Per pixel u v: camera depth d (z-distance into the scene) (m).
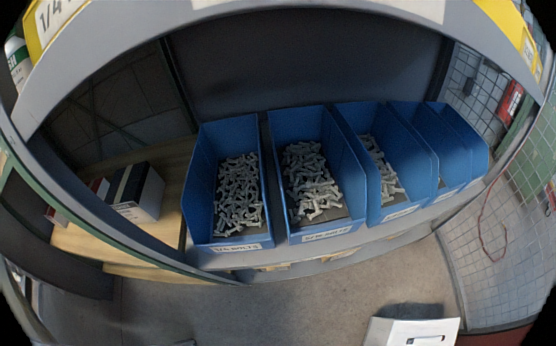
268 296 0.653
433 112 0.389
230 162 0.462
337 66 0.470
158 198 0.407
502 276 0.340
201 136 0.394
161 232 0.361
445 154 0.352
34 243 0.205
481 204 0.715
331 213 0.350
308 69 0.474
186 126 0.586
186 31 0.335
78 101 0.368
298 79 0.496
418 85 0.522
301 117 0.431
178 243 0.344
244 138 0.458
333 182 0.372
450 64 0.404
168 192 0.437
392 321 0.369
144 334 0.481
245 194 0.397
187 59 0.395
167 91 0.470
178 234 0.357
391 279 0.620
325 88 0.528
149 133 0.572
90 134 0.490
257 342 0.516
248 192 0.402
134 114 0.497
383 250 0.617
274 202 0.394
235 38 0.379
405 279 0.602
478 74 0.420
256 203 0.382
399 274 0.625
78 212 0.106
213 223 0.367
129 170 0.367
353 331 0.503
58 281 0.267
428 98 0.549
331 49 0.427
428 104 0.422
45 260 0.239
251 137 0.458
